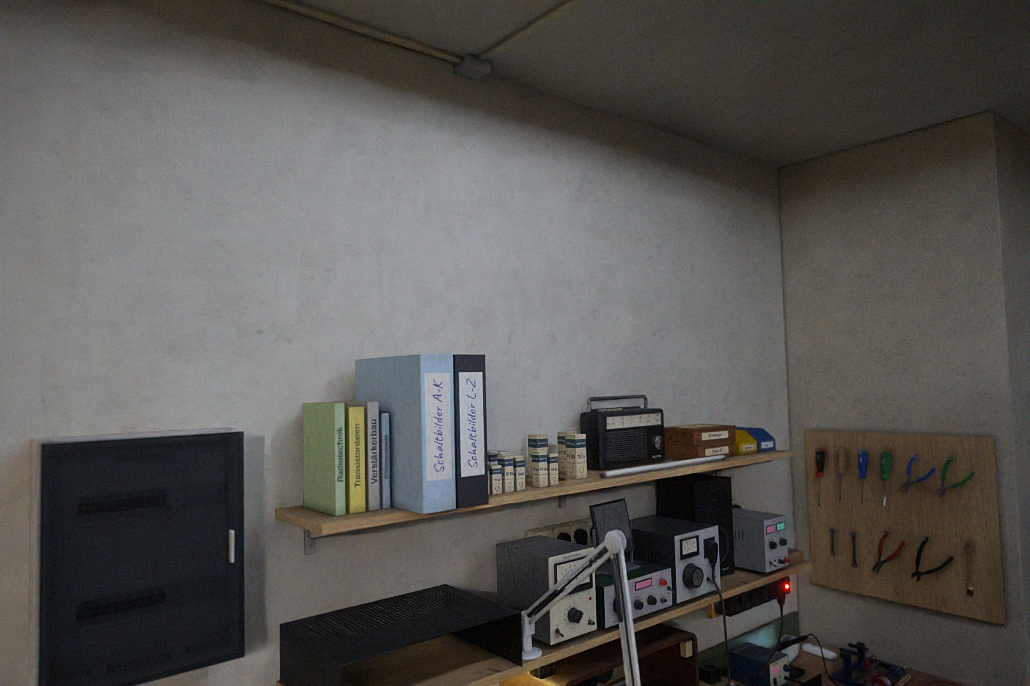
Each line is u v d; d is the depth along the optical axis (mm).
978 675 2332
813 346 2788
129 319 1366
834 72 2017
